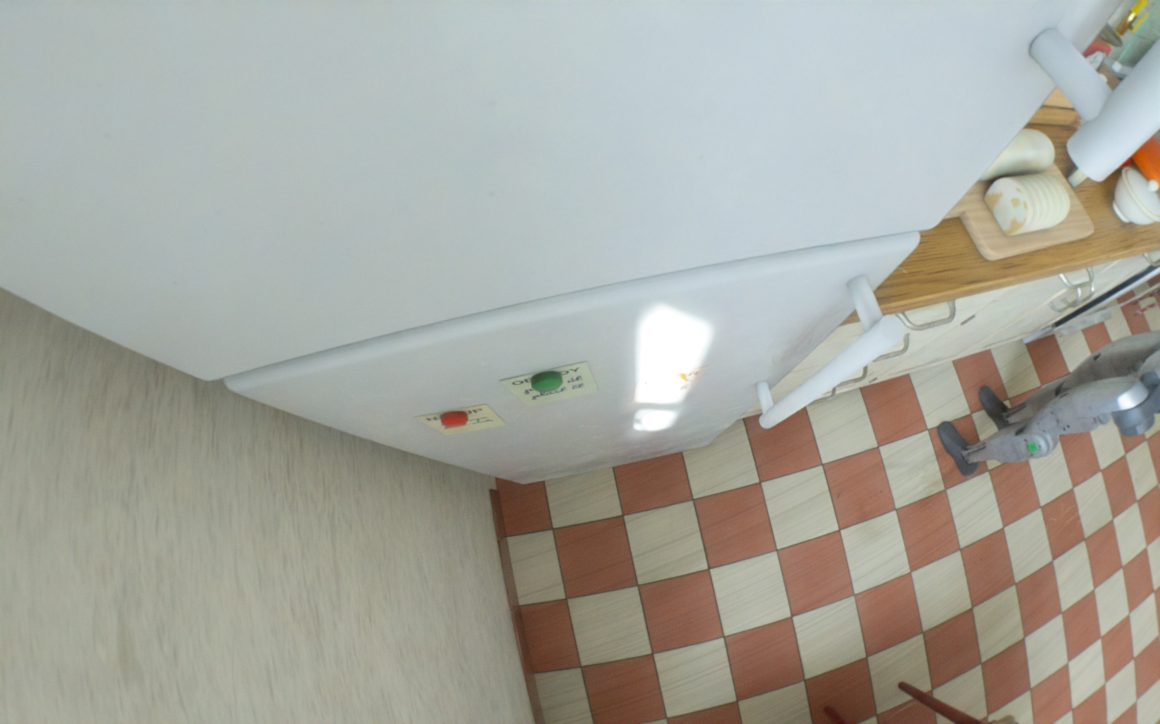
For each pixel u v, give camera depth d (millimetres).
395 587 600
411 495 745
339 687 398
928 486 1207
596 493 1270
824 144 176
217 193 126
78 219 105
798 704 1026
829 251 286
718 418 824
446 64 113
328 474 518
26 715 92
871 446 1264
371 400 361
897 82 143
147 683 186
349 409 371
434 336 282
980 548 1122
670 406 624
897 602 1100
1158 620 900
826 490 1232
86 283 134
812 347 493
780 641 1096
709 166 180
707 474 1271
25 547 135
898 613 1088
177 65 80
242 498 357
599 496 1267
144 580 220
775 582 1155
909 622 1074
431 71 114
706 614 1139
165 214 124
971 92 148
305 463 476
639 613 1151
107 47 64
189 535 279
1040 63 120
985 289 501
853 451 1264
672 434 888
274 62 93
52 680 119
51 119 70
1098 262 506
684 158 173
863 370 895
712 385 559
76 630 151
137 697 173
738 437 1302
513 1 99
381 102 118
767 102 150
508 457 760
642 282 283
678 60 128
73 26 54
